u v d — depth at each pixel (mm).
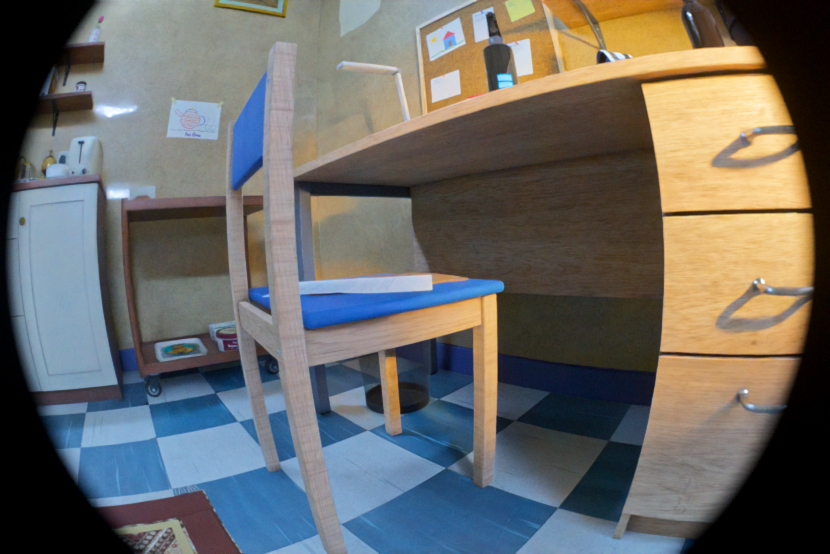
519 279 1057
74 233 887
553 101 487
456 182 1200
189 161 1596
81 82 1010
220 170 1722
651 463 371
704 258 332
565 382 1093
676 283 363
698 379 334
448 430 964
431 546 496
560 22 982
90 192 926
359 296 581
